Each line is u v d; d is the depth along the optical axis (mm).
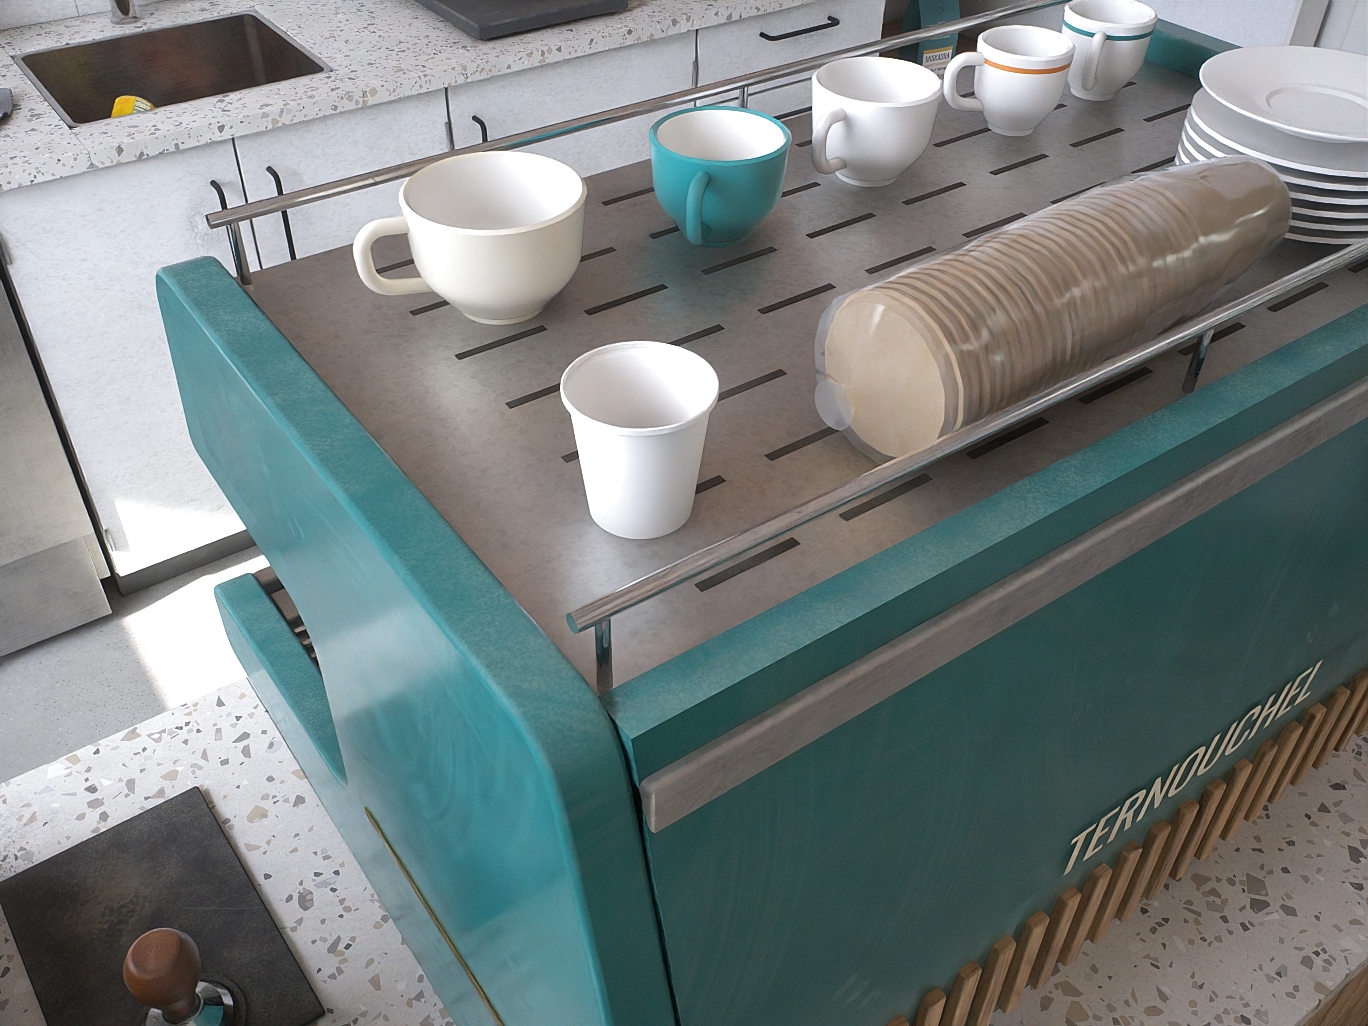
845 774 487
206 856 917
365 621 538
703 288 670
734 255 699
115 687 2242
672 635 470
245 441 611
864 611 462
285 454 548
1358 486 658
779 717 446
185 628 2357
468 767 484
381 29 2281
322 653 649
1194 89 899
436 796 550
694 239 659
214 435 675
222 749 1001
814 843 491
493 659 430
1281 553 633
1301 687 734
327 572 566
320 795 846
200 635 2344
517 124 2296
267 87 2062
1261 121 671
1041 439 570
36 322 1973
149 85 2311
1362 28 2713
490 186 657
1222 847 943
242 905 887
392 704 555
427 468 546
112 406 2123
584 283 672
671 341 629
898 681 484
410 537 478
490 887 528
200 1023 799
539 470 547
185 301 612
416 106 2159
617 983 453
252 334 587
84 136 1903
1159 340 556
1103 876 684
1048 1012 840
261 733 1014
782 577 496
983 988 675
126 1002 829
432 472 544
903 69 770
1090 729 583
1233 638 635
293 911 890
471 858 538
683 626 474
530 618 446
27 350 2132
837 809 492
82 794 965
